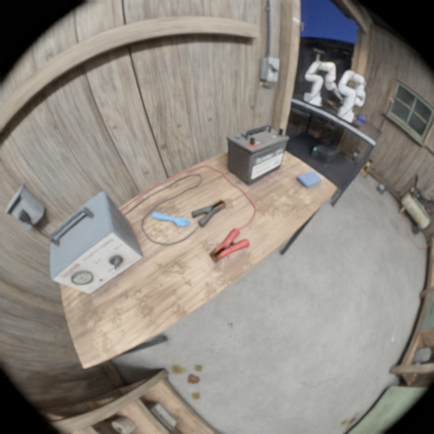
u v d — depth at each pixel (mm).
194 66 359
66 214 428
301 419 434
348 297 953
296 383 655
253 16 221
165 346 861
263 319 955
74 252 256
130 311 348
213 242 456
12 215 192
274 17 229
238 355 827
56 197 360
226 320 967
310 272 1109
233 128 685
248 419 514
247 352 835
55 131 231
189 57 322
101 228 288
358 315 853
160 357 812
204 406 599
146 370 742
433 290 490
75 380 319
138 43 197
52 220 387
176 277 403
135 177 563
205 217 476
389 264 1029
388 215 1359
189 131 568
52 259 244
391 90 644
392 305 800
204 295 376
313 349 786
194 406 596
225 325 948
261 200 533
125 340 302
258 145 453
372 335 716
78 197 433
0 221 162
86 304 346
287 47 367
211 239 461
